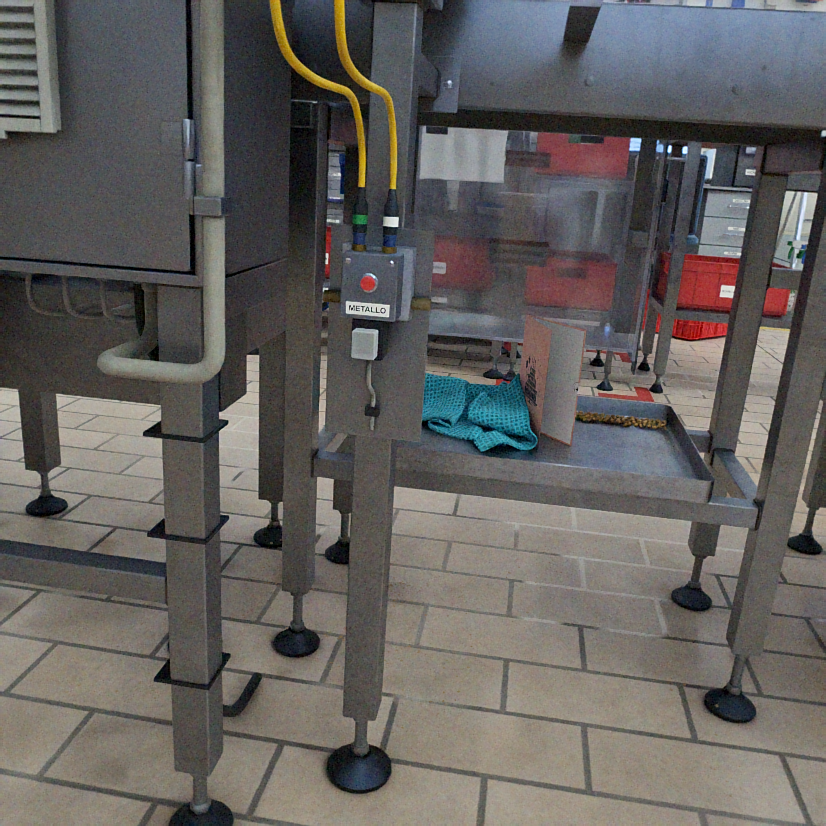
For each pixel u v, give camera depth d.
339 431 0.799
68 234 0.647
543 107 0.883
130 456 1.887
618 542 1.600
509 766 0.969
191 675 0.767
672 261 2.655
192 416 0.686
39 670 1.089
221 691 0.810
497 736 1.020
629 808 0.914
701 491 0.992
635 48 0.851
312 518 1.121
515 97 0.884
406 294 0.728
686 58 0.846
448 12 0.870
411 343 0.761
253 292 0.780
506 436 1.177
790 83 0.837
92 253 0.648
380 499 0.818
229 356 1.104
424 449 1.035
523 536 1.600
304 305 1.015
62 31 0.600
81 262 0.652
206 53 0.560
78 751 0.946
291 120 0.934
